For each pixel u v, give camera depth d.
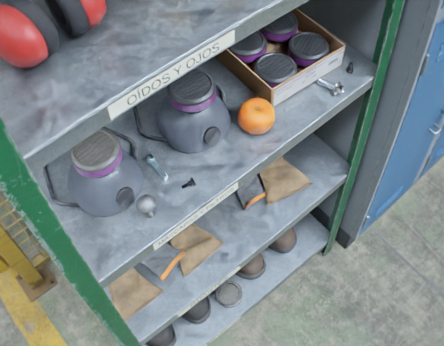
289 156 1.280
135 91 0.542
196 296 1.094
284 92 0.912
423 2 0.831
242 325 1.515
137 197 0.835
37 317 1.538
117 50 0.565
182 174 0.855
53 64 0.558
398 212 1.700
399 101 1.038
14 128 0.510
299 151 1.287
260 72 0.915
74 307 1.557
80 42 0.575
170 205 0.825
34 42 0.505
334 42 0.957
